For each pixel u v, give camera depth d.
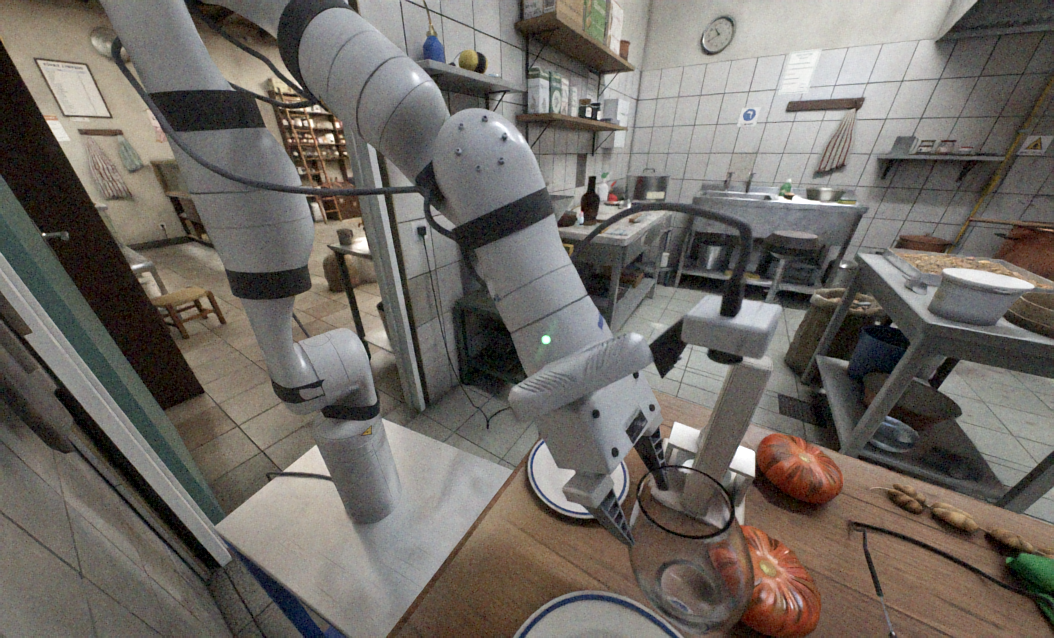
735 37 2.754
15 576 0.315
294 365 0.362
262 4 0.256
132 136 4.636
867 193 2.700
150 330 1.651
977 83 2.182
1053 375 0.866
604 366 0.182
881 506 0.402
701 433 0.400
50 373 0.763
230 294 3.295
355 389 0.425
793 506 0.405
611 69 2.389
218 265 4.203
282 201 0.304
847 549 0.359
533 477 0.433
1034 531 0.370
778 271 0.294
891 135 2.498
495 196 0.210
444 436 1.601
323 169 6.464
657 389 1.903
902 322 1.120
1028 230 2.015
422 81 0.224
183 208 5.269
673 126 3.258
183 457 1.132
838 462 0.461
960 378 1.961
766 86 2.774
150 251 4.926
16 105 1.178
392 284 1.411
